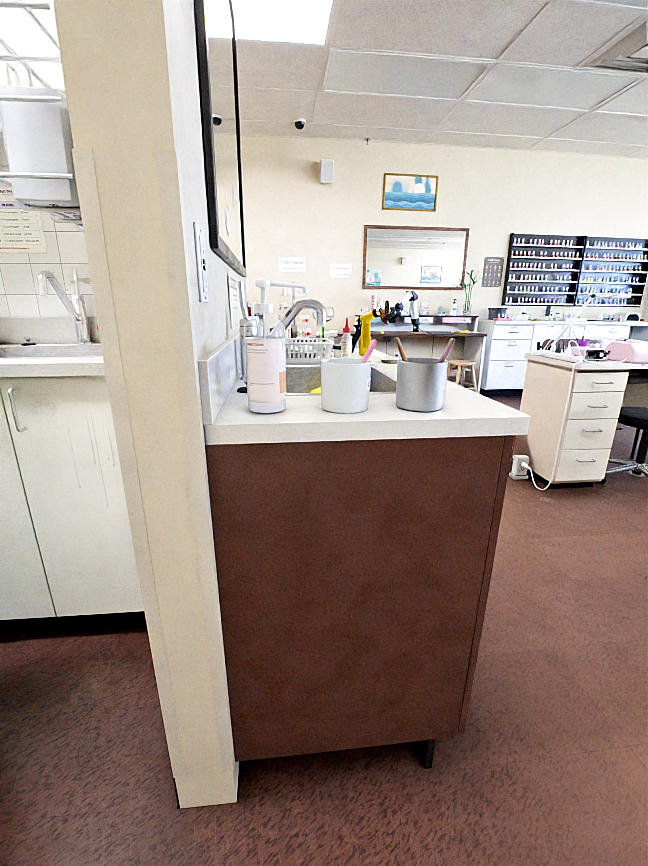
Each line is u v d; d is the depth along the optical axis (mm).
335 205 4370
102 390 1053
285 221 4364
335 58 2796
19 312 1483
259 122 3801
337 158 4233
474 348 4752
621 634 1318
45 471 1102
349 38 2582
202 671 742
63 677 1155
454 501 712
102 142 478
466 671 845
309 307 977
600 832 809
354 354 1553
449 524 725
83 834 804
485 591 786
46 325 1493
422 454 676
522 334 4619
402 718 868
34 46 1019
